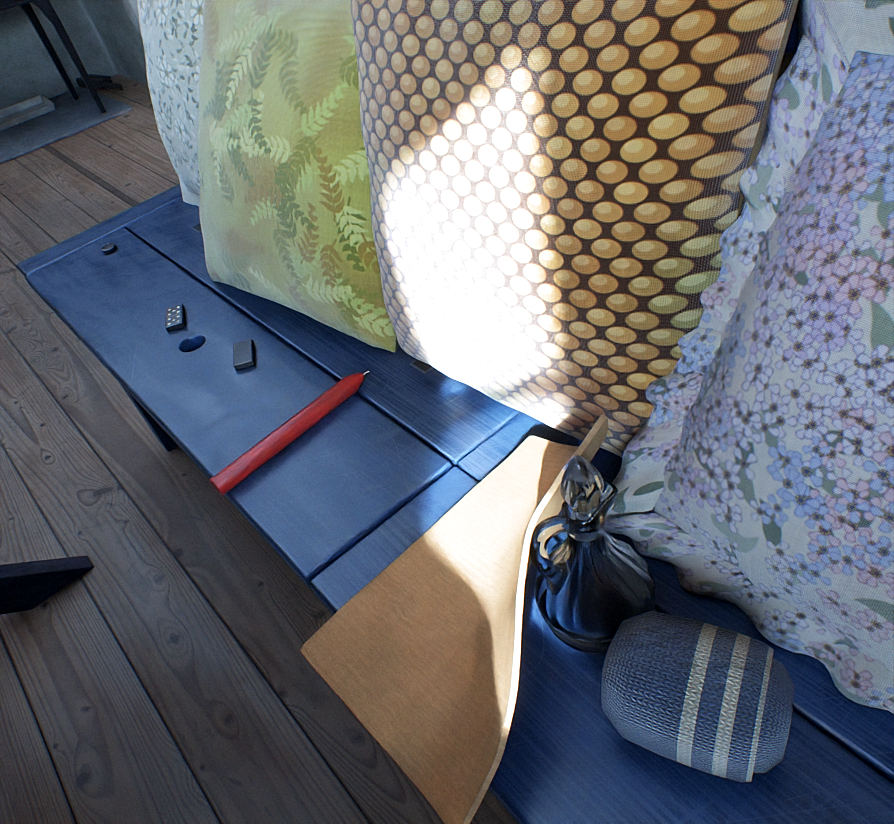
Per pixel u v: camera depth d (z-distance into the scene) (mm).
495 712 484
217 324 991
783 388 449
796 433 443
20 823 1035
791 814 455
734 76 448
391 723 544
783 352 448
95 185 2700
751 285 493
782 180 484
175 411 871
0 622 1297
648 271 518
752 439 470
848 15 448
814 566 455
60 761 1085
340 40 760
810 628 504
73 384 1790
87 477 1529
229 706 1089
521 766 504
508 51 511
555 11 480
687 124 462
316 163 792
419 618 597
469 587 604
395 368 845
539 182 521
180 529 1367
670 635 470
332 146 779
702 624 478
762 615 530
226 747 1045
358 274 822
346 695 567
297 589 1213
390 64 598
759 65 448
